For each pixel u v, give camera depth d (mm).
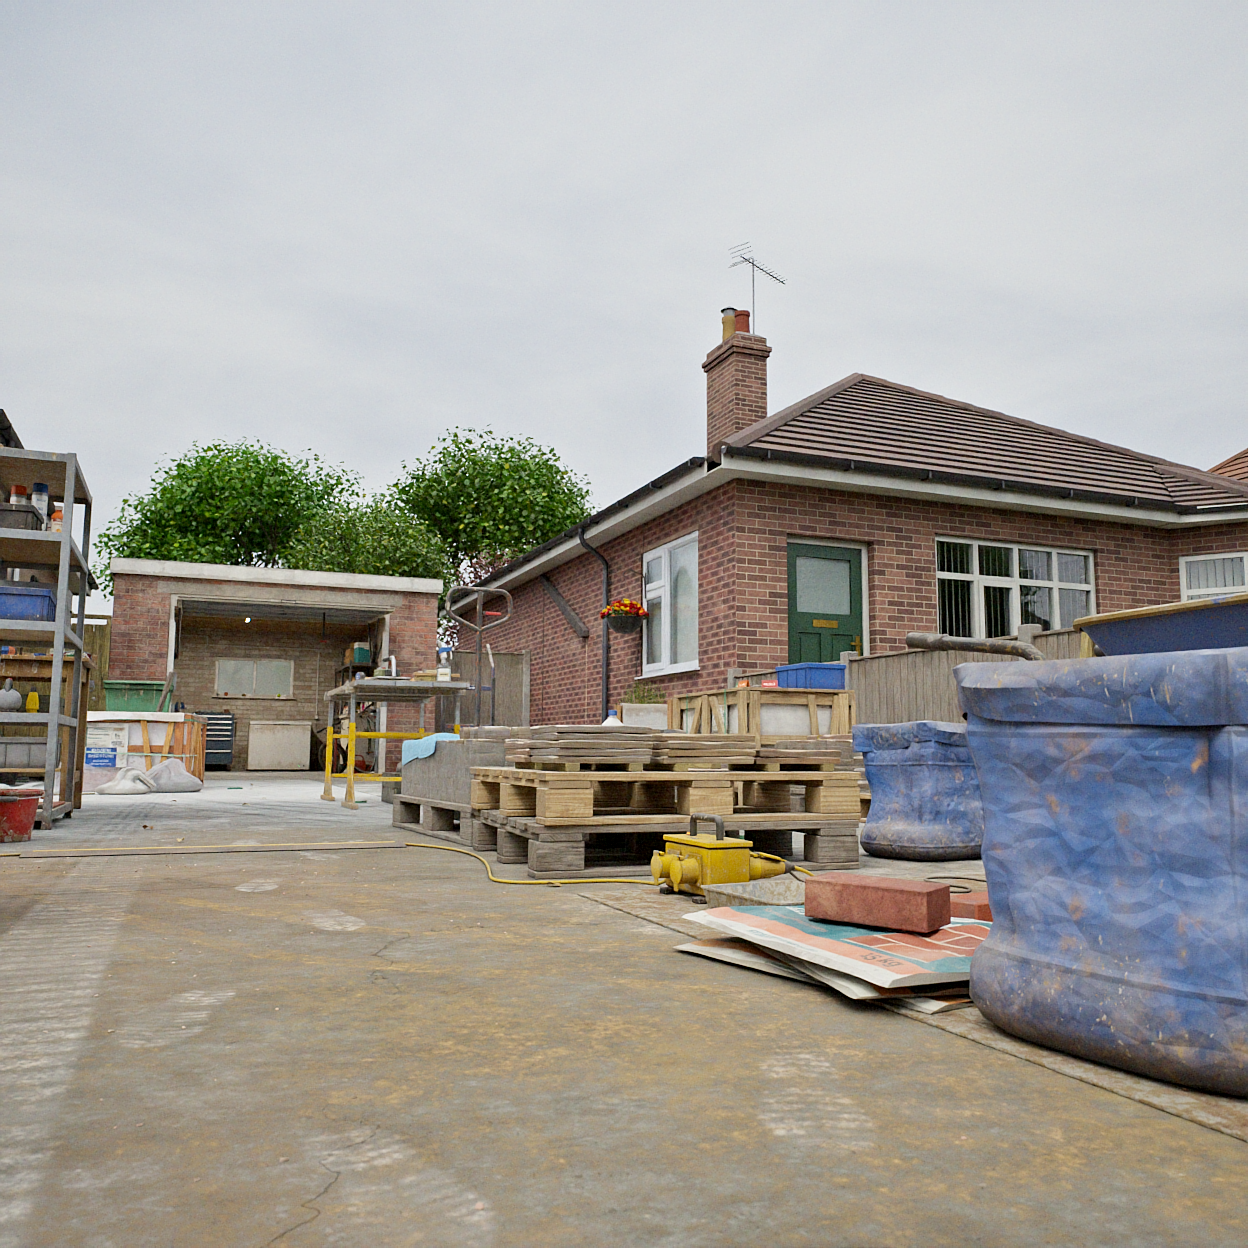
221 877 2876
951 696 6837
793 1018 1373
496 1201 808
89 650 12221
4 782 10364
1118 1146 930
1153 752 1114
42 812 4540
